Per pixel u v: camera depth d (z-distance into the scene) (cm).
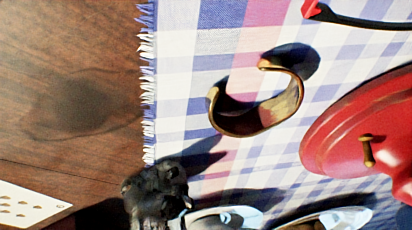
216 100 20.9
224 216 39.8
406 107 25.0
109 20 16.3
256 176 34.2
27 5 14.8
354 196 46.7
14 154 22.6
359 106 25.5
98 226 32.9
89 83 19.1
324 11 16.0
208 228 36.2
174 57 19.0
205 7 16.9
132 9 16.1
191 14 17.0
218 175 32.0
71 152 23.9
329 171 31.4
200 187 33.2
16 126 20.6
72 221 30.7
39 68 17.6
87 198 29.7
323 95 25.5
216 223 37.3
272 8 17.9
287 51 20.8
